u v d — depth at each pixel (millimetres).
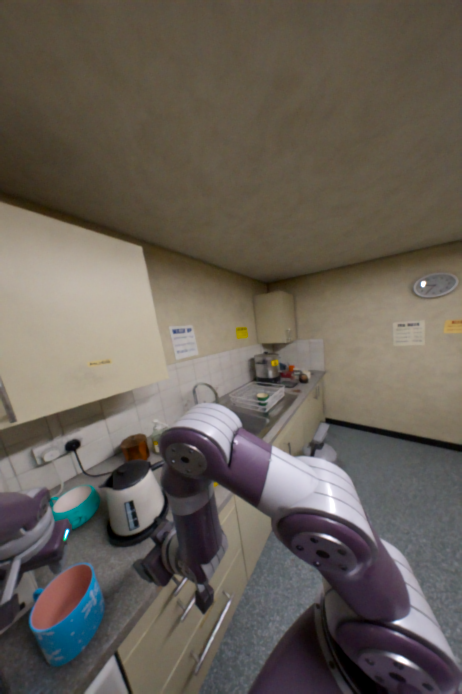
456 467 1509
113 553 504
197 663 547
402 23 342
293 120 490
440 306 1545
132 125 473
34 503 255
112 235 927
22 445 679
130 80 390
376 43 364
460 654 687
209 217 884
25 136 479
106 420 898
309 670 215
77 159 551
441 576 893
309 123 501
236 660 710
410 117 506
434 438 1757
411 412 1813
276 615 813
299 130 517
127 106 433
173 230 972
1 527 202
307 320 2176
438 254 1488
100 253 604
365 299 1821
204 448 195
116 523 526
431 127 537
